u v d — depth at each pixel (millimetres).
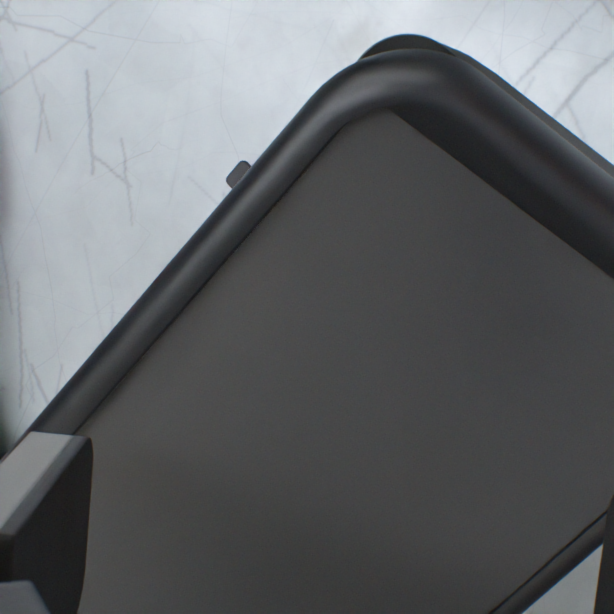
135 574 185
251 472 177
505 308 166
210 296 162
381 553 186
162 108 282
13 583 91
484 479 181
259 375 169
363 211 157
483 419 175
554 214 158
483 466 179
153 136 283
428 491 181
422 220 158
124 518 179
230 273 160
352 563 187
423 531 185
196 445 174
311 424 173
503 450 178
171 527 181
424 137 153
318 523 182
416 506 182
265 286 162
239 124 274
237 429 173
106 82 287
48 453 142
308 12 265
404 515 183
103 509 178
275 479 178
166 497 178
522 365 171
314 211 157
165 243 284
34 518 124
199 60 277
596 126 243
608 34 241
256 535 183
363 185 155
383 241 160
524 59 247
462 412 174
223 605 189
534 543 188
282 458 176
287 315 164
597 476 182
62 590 143
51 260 297
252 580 187
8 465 136
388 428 175
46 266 298
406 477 179
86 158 291
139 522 180
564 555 188
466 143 152
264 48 270
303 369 169
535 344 169
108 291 291
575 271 164
